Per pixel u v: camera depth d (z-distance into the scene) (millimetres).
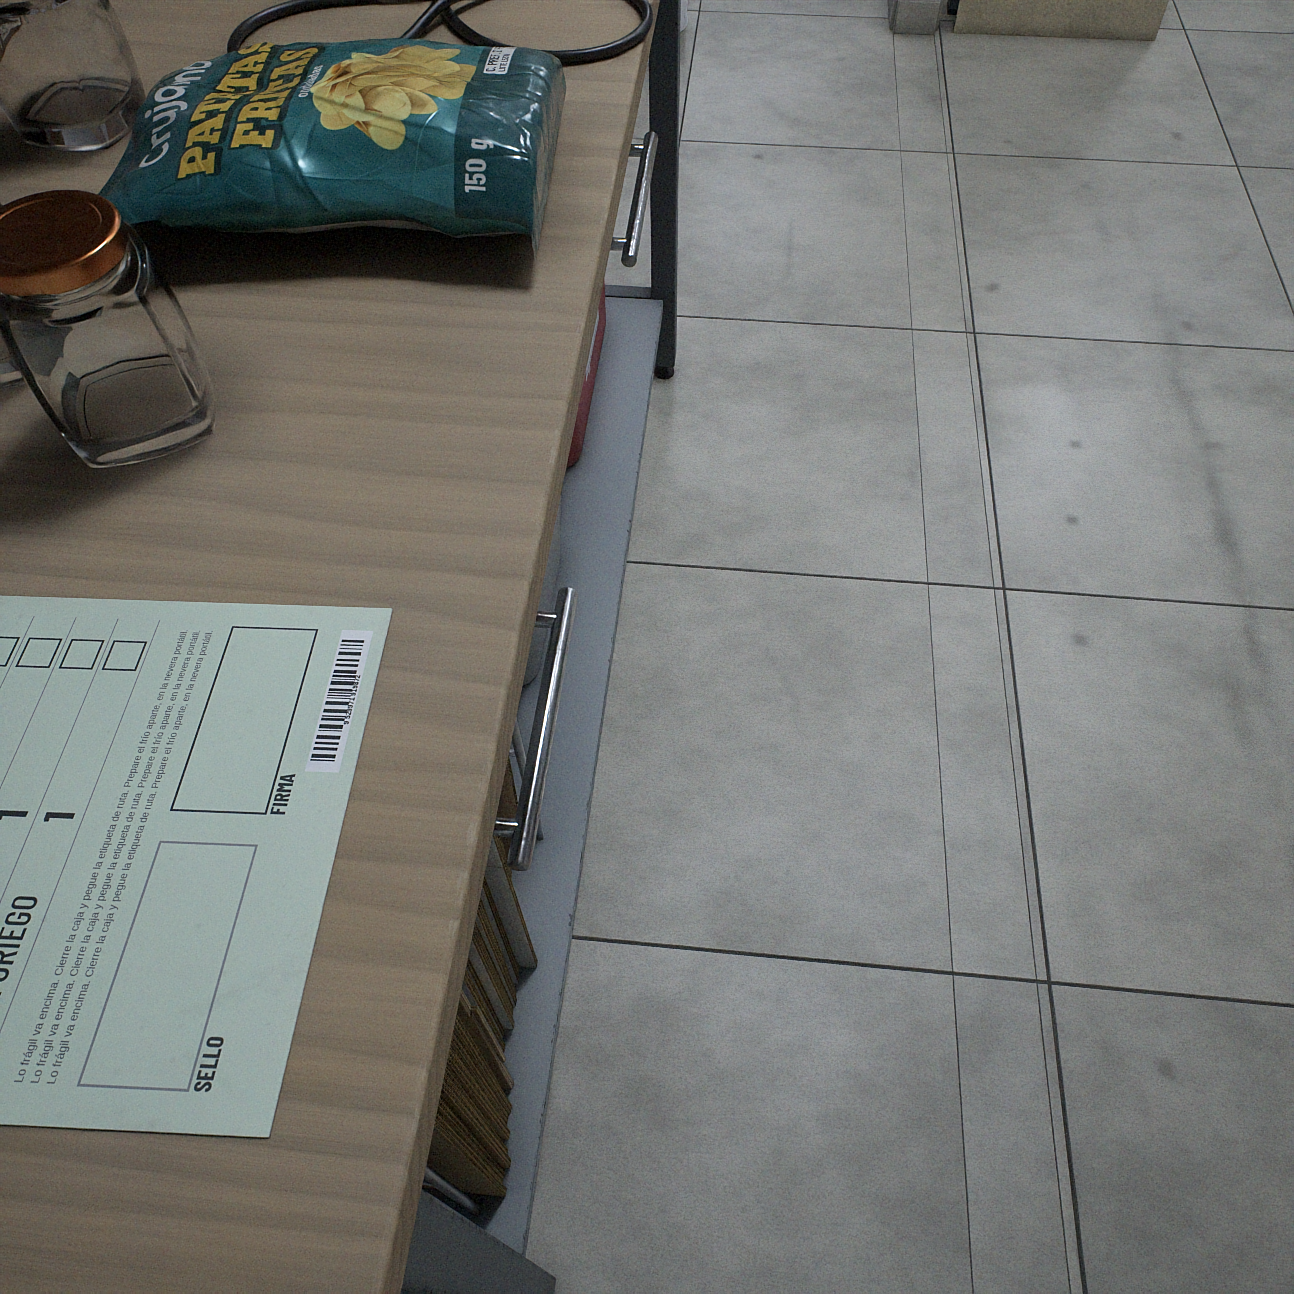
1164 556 1612
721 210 2138
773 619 1551
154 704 420
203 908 372
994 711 1458
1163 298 1966
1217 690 1474
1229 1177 1125
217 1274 309
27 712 419
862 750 1424
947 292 1982
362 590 454
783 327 1928
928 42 2522
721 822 1366
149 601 450
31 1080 339
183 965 360
